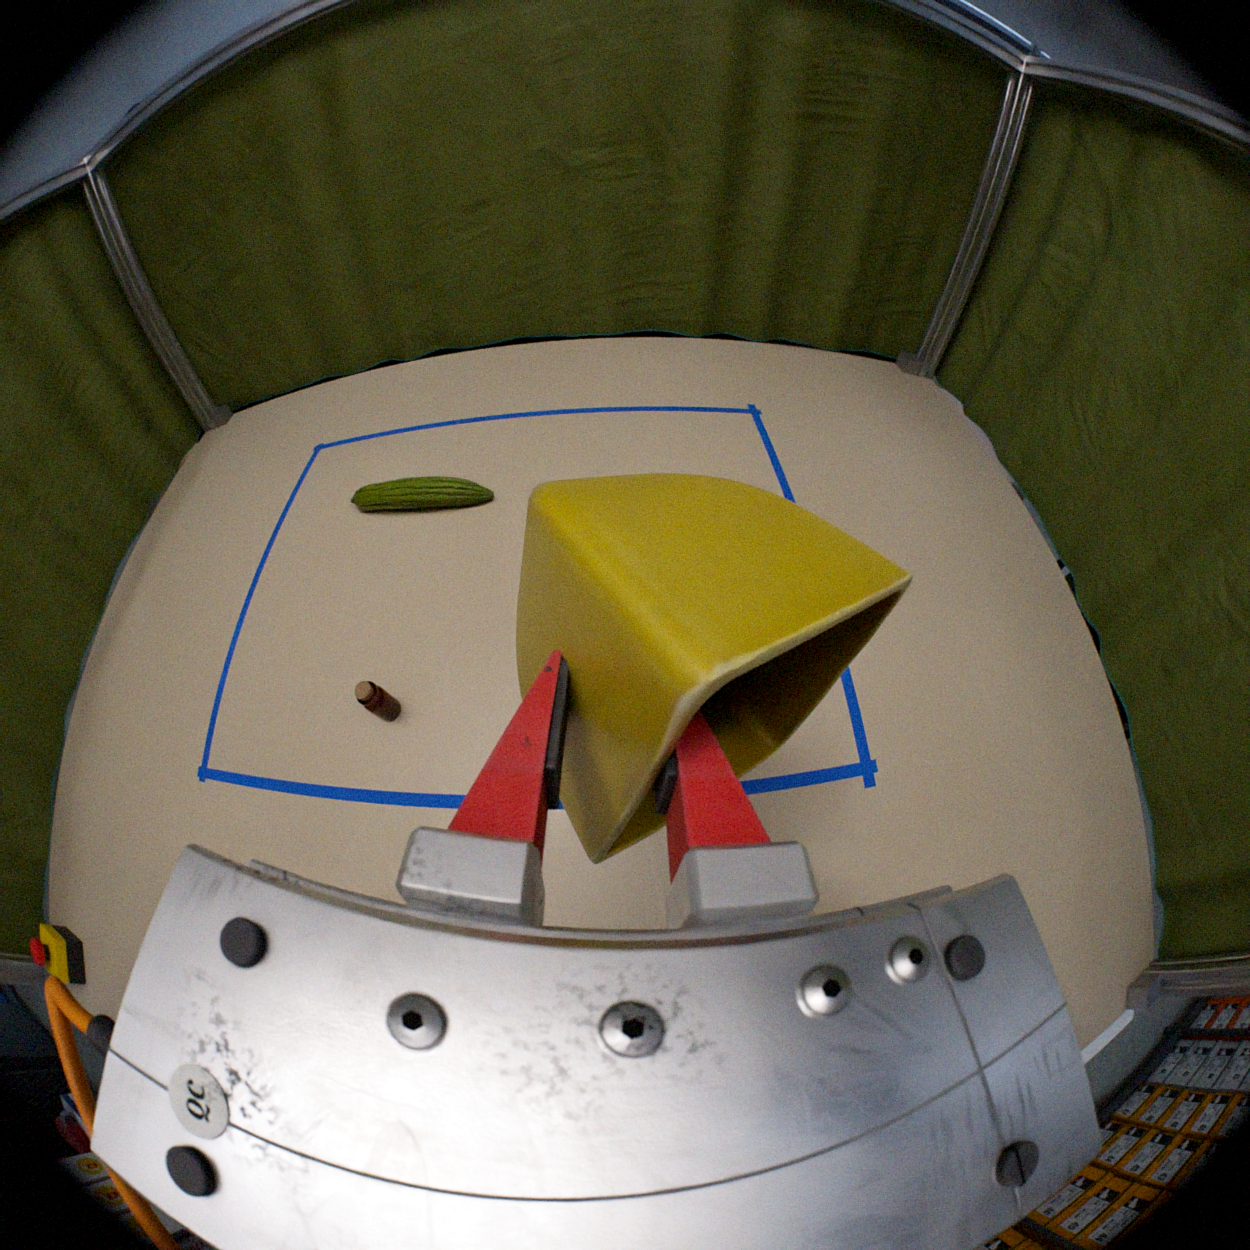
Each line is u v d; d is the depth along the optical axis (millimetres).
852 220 486
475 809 62
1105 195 166
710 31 225
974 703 376
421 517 484
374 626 412
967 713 371
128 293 298
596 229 530
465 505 492
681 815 68
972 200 380
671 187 476
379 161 355
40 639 268
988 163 301
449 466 527
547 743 77
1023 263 390
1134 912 224
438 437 559
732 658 63
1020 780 332
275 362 614
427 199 439
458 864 52
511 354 676
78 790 265
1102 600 396
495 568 447
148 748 320
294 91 187
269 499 514
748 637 68
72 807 250
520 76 285
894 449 570
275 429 609
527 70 278
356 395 638
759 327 689
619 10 196
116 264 235
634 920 292
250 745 341
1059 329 379
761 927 51
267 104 183
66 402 261
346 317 580
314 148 294
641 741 74
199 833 285
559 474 516
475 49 229
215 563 457
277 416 633
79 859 218
